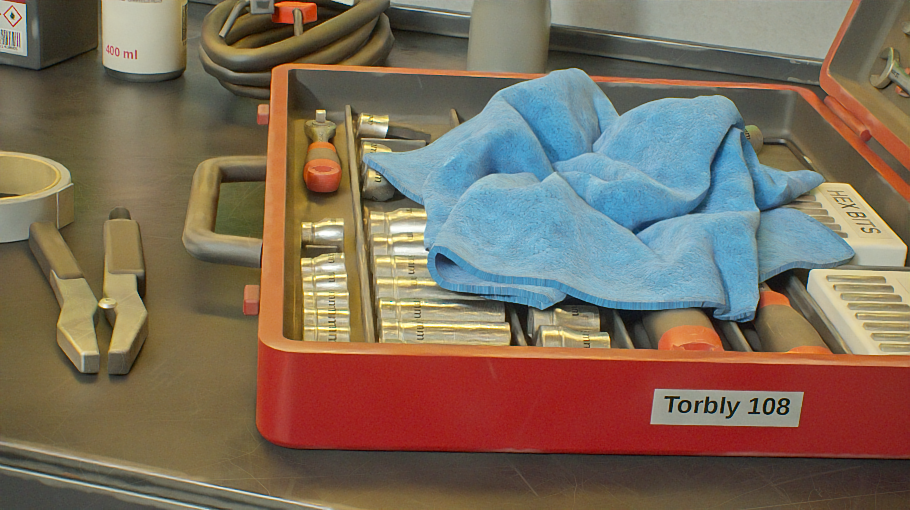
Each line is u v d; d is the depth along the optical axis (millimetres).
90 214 989
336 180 994
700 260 832
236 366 810
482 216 860
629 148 959
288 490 702
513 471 731
